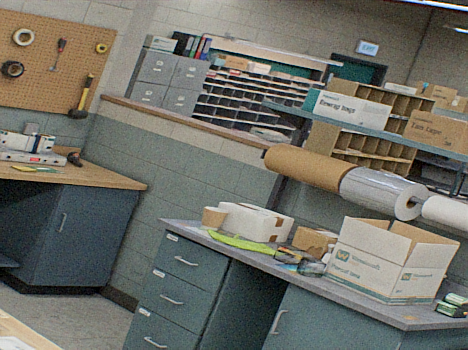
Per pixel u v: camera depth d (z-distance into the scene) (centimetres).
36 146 544.4
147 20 601.1
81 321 521.1
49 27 559.1
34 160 545.0
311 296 387.7
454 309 375.7
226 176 521.2
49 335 485.9
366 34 1205.1
